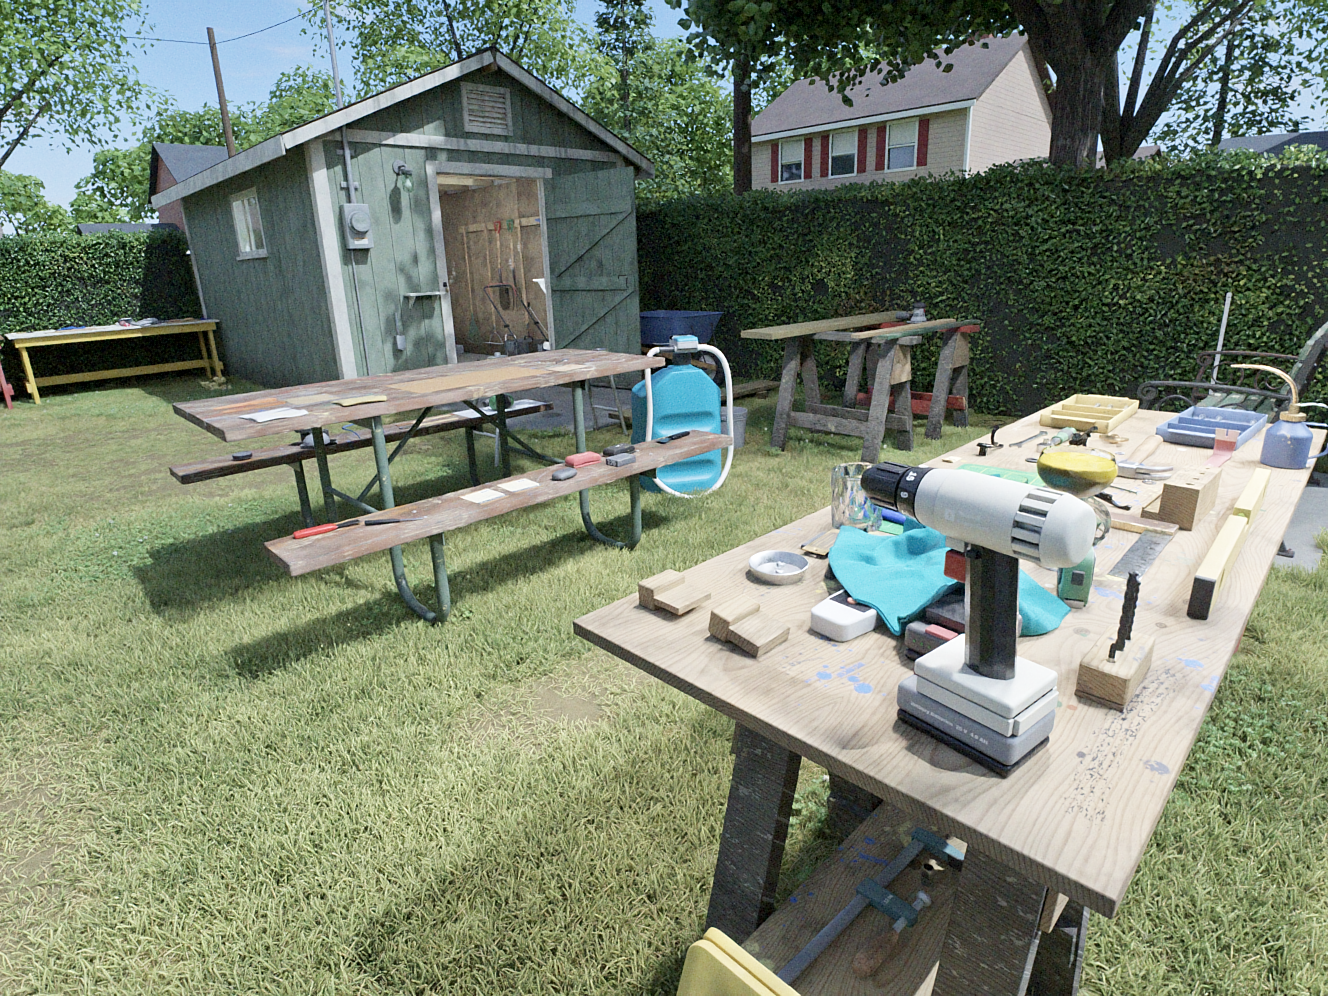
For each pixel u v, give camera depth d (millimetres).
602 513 3437
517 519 3426
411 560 2969
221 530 3388
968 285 5319
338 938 1325
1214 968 1166
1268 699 1869
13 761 1842
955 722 627
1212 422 1695
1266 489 1222
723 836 1075
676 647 831
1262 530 1100
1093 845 529
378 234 5907
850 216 5869
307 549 2005
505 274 9334
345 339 5873
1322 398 3997
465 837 1511
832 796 1293
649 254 7614
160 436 5632
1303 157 3998
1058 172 4937
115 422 6281
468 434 3784
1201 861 1369
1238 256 4138
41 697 2109
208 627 2425
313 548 2011
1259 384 4159
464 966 1223
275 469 4593
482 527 3290
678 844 1482
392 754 1803
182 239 8518
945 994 833
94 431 5976
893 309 5795
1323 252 3859
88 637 2450
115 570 2971
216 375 8547
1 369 7106
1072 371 4890
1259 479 1178
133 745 1862
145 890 1400
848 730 673
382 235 5931
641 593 926
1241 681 2001
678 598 905
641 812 1572
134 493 4167
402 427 3505
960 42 5839
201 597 2680
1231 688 1972
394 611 2488
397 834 1533
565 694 2078
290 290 6440
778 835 1020
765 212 6419
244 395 2705
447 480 4059
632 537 2971
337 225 5668
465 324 10350
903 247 5609
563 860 1431
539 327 8556
